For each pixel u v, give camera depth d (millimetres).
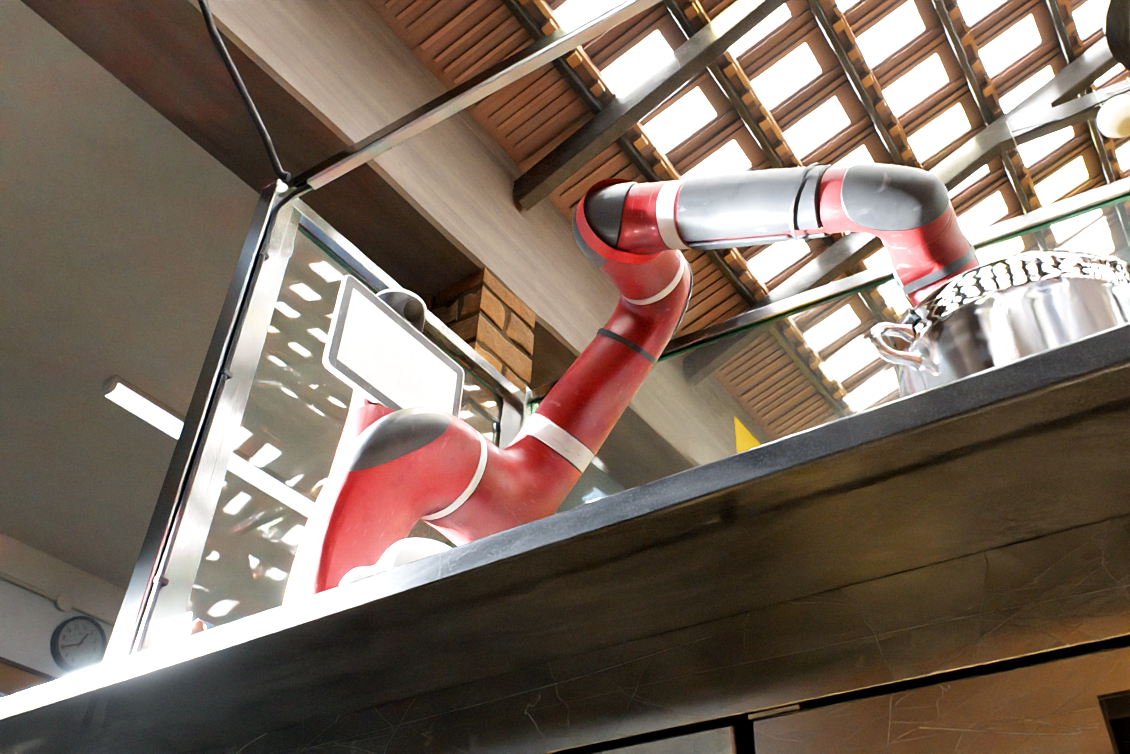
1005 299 808
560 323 2864
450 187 2599
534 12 2693
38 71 2690
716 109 3075
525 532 784
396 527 1200
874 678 746
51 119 2813
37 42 2620
